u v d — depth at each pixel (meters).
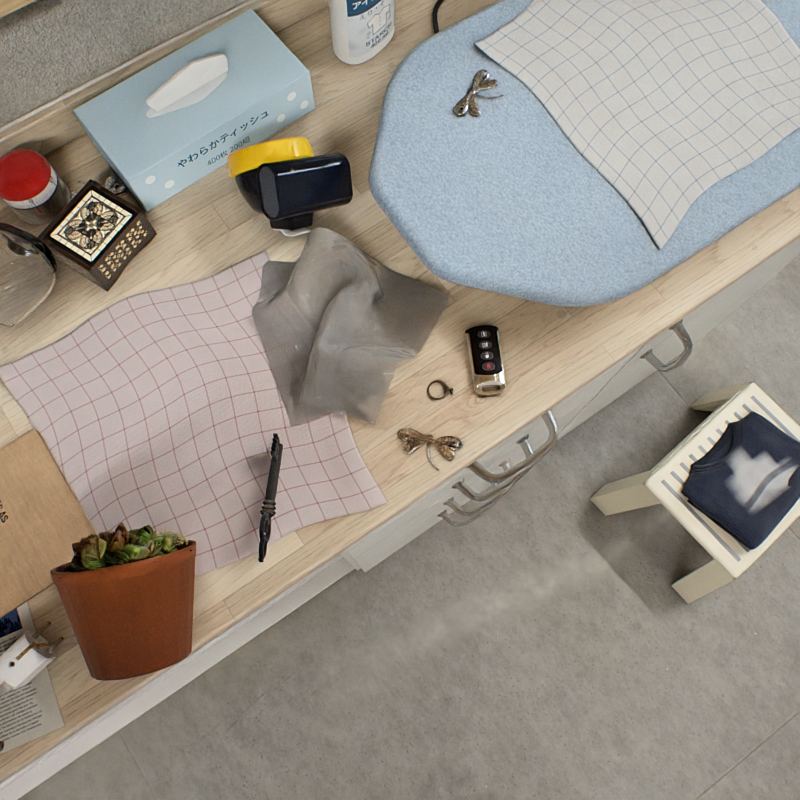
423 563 1.505
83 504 0.685
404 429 0.707
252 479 0.694
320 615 1.472
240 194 0.784
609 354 0.737
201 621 0.657
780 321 1.674
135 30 0.747
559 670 1.448
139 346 0.731
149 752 1.394
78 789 1.373
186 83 0.736
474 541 1.519
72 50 0.722
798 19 0.761
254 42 0.770
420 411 0.716
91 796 1.370
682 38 0.749
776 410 1.371
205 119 0.741
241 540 0.677
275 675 1.438
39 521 0.675
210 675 1.436
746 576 1.506
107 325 0.736
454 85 0.728
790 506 1.280
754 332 1.665
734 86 0.731
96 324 0.736
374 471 0.699
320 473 0.696
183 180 0.772
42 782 1.345
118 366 0.723
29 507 0.679
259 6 0.798
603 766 1.398
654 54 0.742
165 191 0.767
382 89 0.826
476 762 1.397
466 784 1.386
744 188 0.698
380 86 0.828
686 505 1.315
